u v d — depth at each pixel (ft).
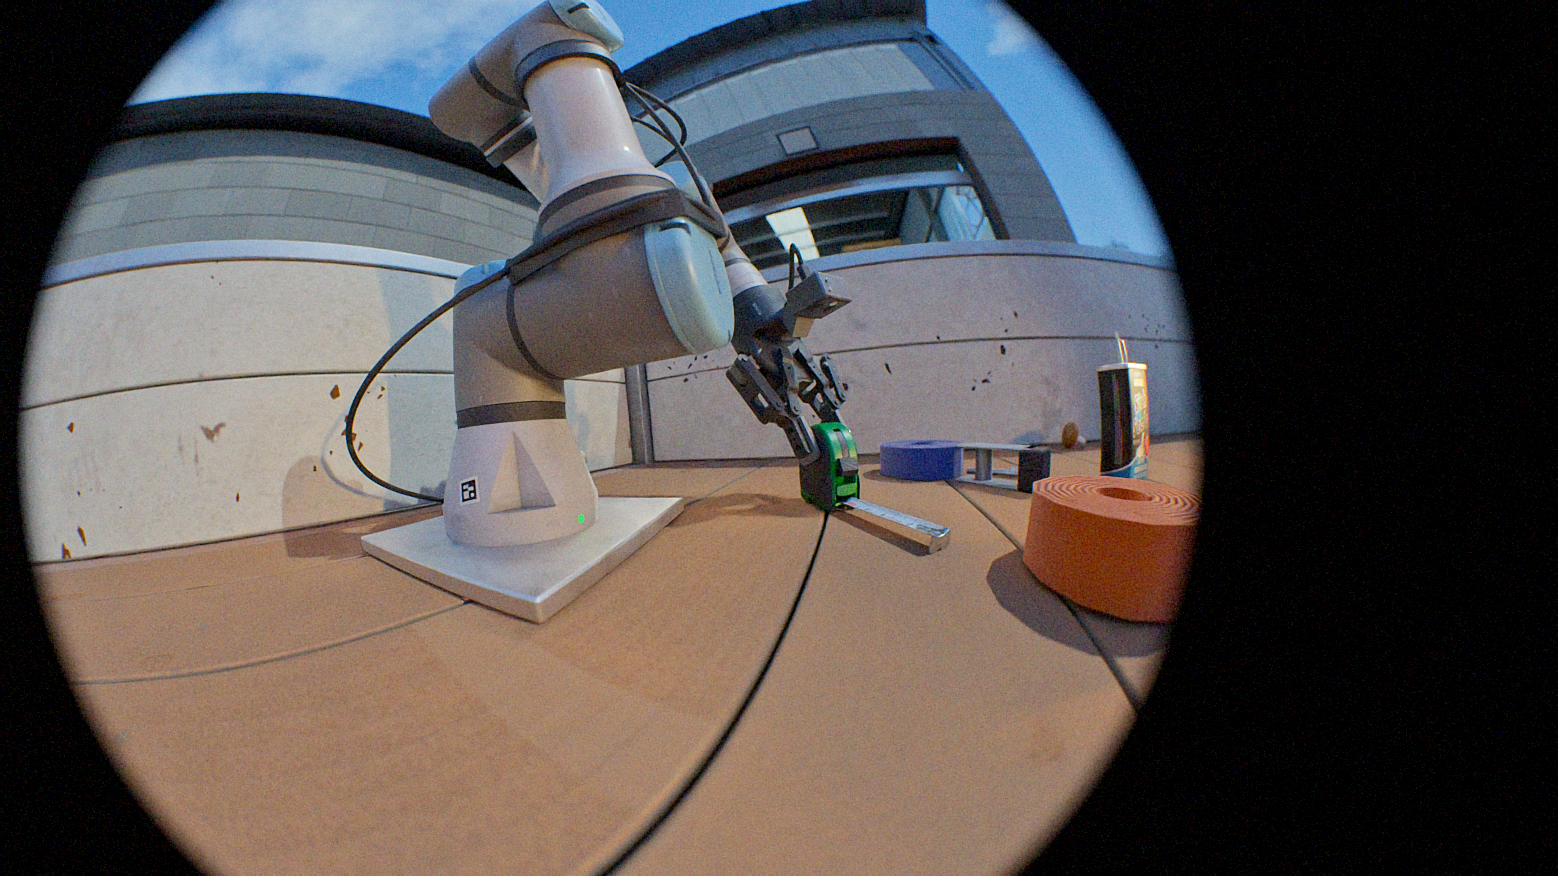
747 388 0.892
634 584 0.559
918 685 0.177
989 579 0.261
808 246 25.925
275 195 2.747
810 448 0.822
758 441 2.088
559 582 0.491
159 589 0.228
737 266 1.011
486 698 0.278
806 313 0.804
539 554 0.625
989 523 0.414
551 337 0.629
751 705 0.241
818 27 3.480
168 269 0.363
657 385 2.545
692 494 1.276
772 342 0.953
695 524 0.880
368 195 4.237
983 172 2.613
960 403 1.218
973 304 1.060
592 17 0.323
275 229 2.968
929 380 1.341
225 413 0.712
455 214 5.795
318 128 2.943
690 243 0.456
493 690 0.293
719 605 0.448
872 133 4.347
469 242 6.131
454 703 0.263
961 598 0.262
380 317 1.248
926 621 0.260
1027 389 0.875
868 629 0.296
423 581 0.592
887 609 0.319
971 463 0.939
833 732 0.174
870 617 0.318
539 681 0.313
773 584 0.479
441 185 5.431
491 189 6.436
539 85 0.436
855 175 6.083
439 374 1.496
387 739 0.190
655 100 0.576
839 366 1.702
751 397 0.892
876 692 0.197
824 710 0.203
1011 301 0.859
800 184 7.187
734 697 0.258
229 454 0.726
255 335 0.796
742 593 0.471
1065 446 0.621
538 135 0.518
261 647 0.255
